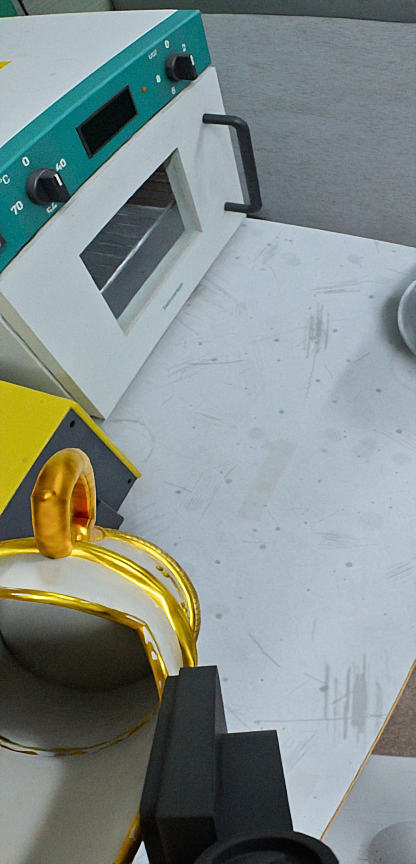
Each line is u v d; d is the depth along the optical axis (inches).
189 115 18.67
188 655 4.31
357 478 20.72
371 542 19.59
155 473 21.87
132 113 15.98
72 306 17.65
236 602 19.27
